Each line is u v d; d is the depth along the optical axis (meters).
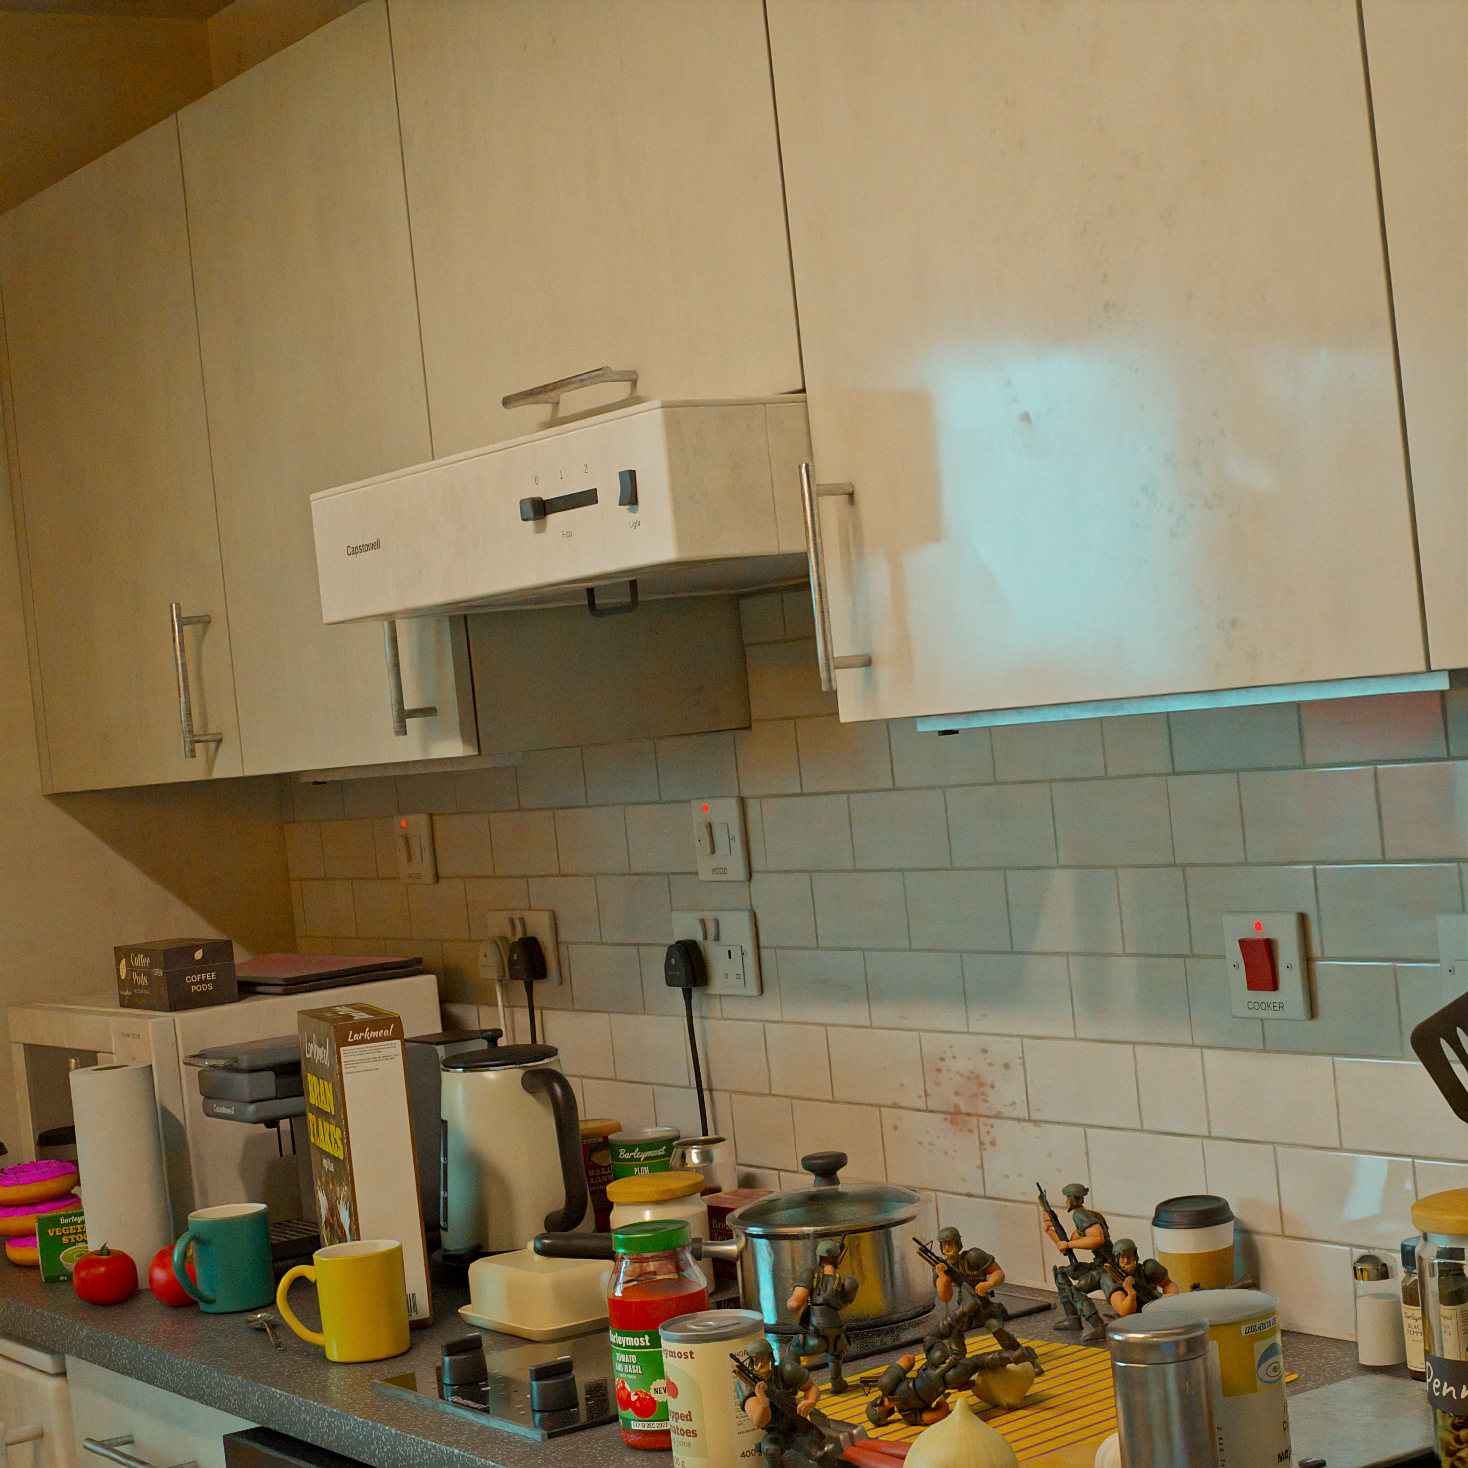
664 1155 3.012
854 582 2.183
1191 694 1.961
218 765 3.186
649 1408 2.152
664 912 3.064
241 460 3.065
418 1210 2.697
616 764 3.117
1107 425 1.932
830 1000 2.826
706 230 2.303
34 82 3.689
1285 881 2.293
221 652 3.152
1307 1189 2.303
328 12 3.533
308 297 2.899
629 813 3.104
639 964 3.115
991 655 2.056
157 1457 2.799
